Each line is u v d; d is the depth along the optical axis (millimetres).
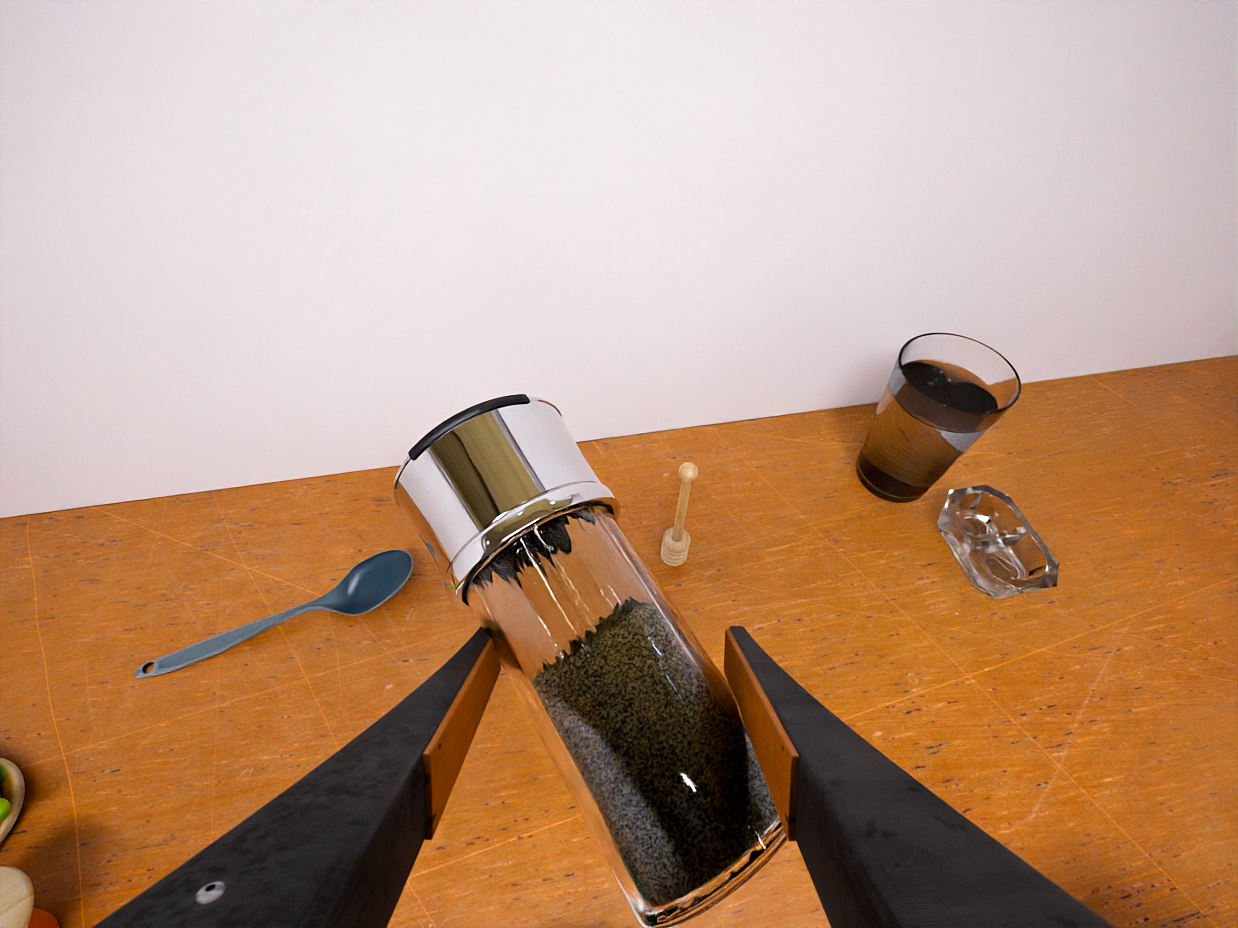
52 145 269
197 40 249
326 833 70
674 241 370
